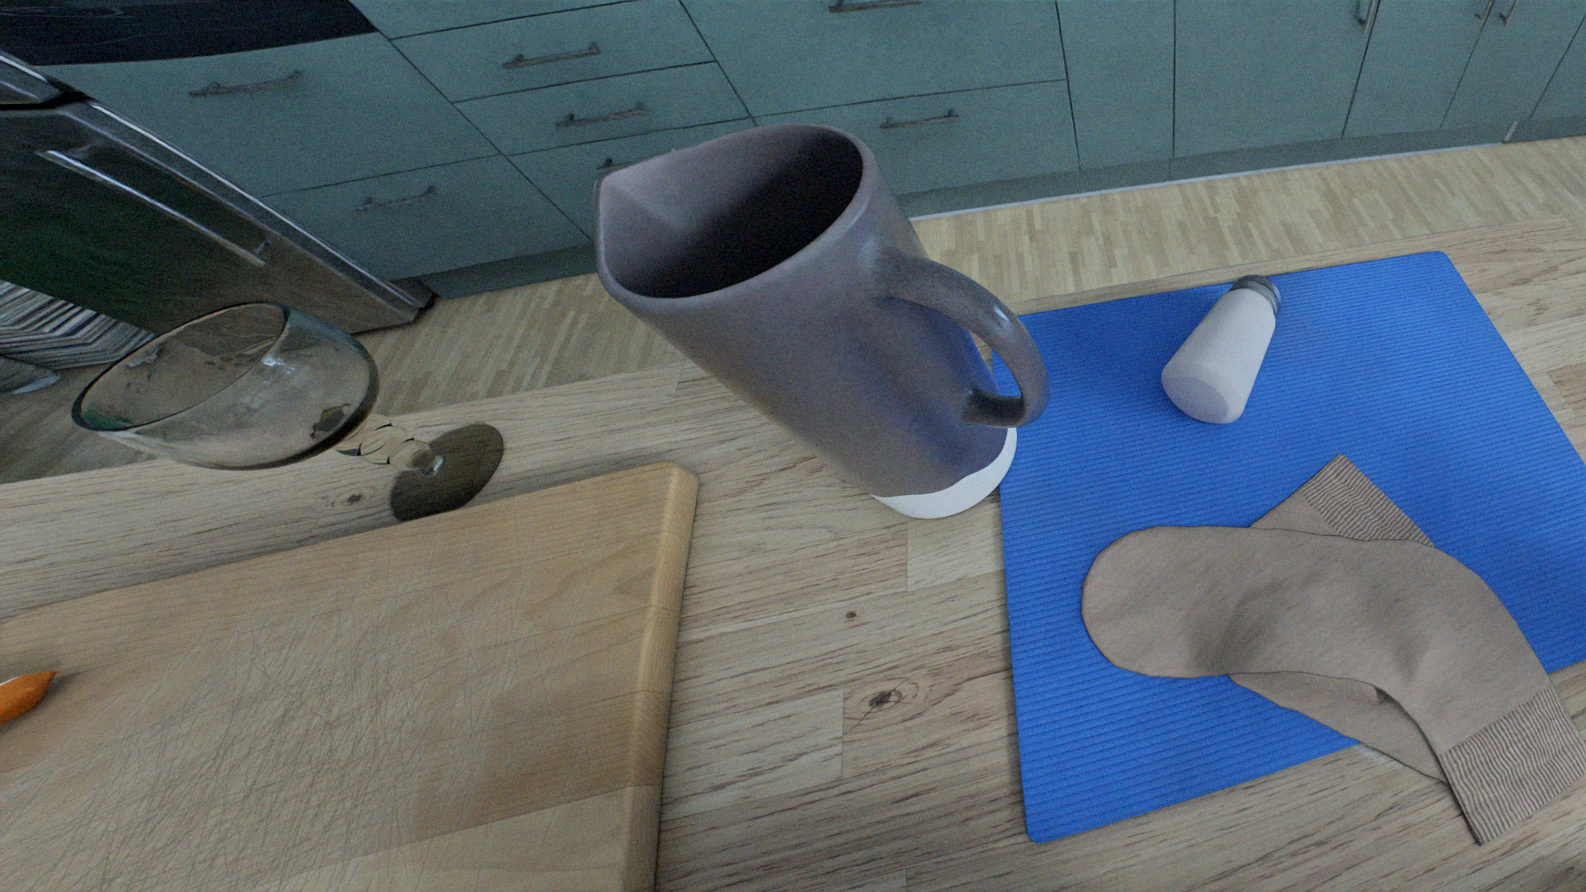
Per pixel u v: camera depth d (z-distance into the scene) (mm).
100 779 197
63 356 1205
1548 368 416
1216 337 343
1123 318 414
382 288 1293
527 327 1426
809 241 248
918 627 289
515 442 328
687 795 238
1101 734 266
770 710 261
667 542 285
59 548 262
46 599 248
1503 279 467
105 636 225
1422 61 1716
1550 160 2170
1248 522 332
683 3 1078
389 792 206
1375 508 339
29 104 823
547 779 218
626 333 1438
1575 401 400
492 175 1201
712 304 157
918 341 223
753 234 229
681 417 348
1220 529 326
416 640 241
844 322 188
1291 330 417
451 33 973
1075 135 1626
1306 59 1607
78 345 1197
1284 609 295
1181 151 1752
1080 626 293
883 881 228
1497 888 240
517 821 208
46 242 953
